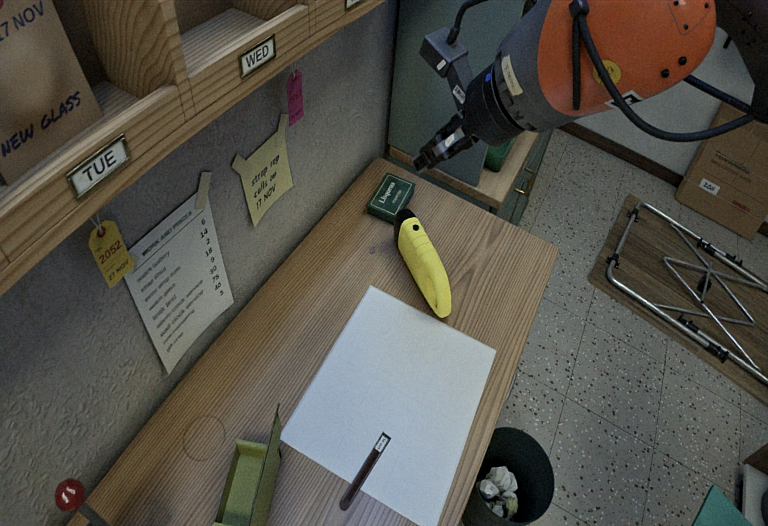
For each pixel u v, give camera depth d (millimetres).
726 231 2594
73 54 325
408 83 959
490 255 915
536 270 908
